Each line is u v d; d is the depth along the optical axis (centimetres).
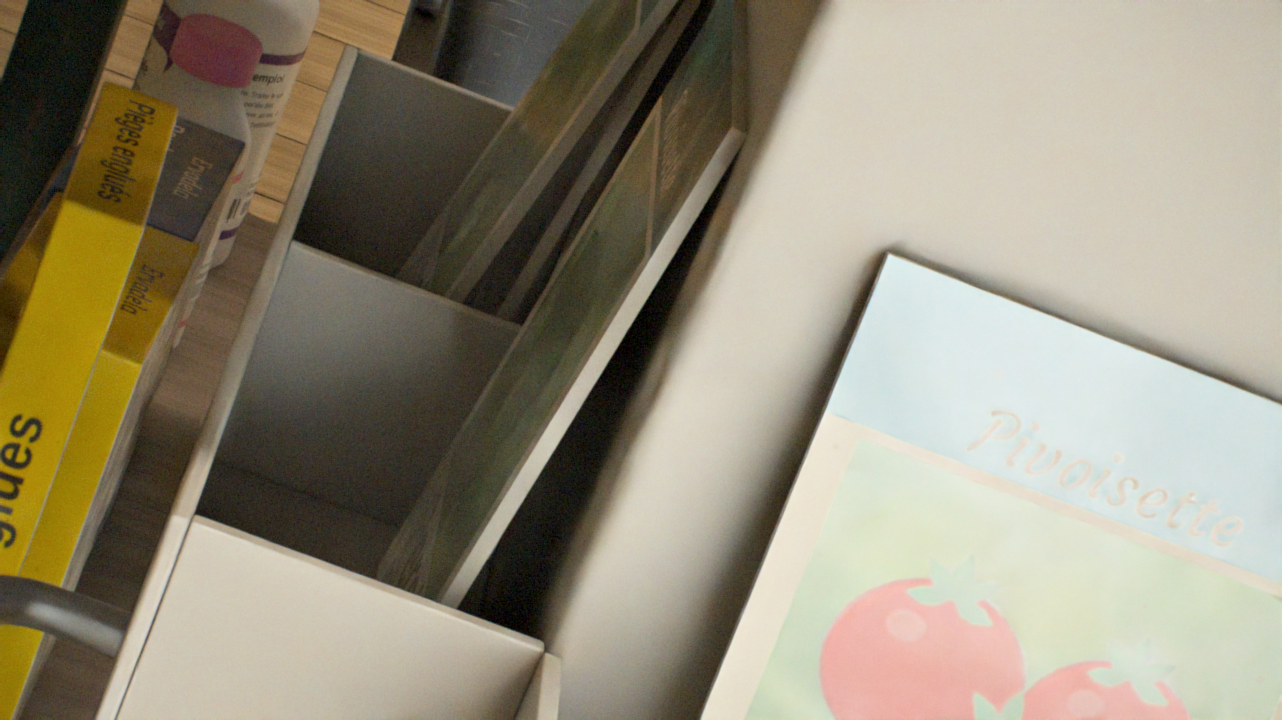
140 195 103.4
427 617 49.1
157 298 120.5
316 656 49.3
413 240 71.1
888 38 45.8
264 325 59.7
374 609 49.0
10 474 104.2
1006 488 47.0
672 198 49.9
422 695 49.5
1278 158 46.3
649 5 60.0
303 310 59.6
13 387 103.2
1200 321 47.1
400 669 49.4
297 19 164.5
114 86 110.7
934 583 47.2
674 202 49.5
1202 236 46.7
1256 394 47.1
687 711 49.5
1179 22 45.6
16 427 103.7
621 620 49.0
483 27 155.6
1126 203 46.6
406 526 58.6
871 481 46.9
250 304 56.3
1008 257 46.9
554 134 61.2
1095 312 47.1
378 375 60.0
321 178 70.7
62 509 117.2
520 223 65.1
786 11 49.1
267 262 58.1
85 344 102.7
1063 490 47.0
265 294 56.8
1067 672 47.5
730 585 48.8
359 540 60.0
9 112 177.1
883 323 46.5
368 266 71.4
